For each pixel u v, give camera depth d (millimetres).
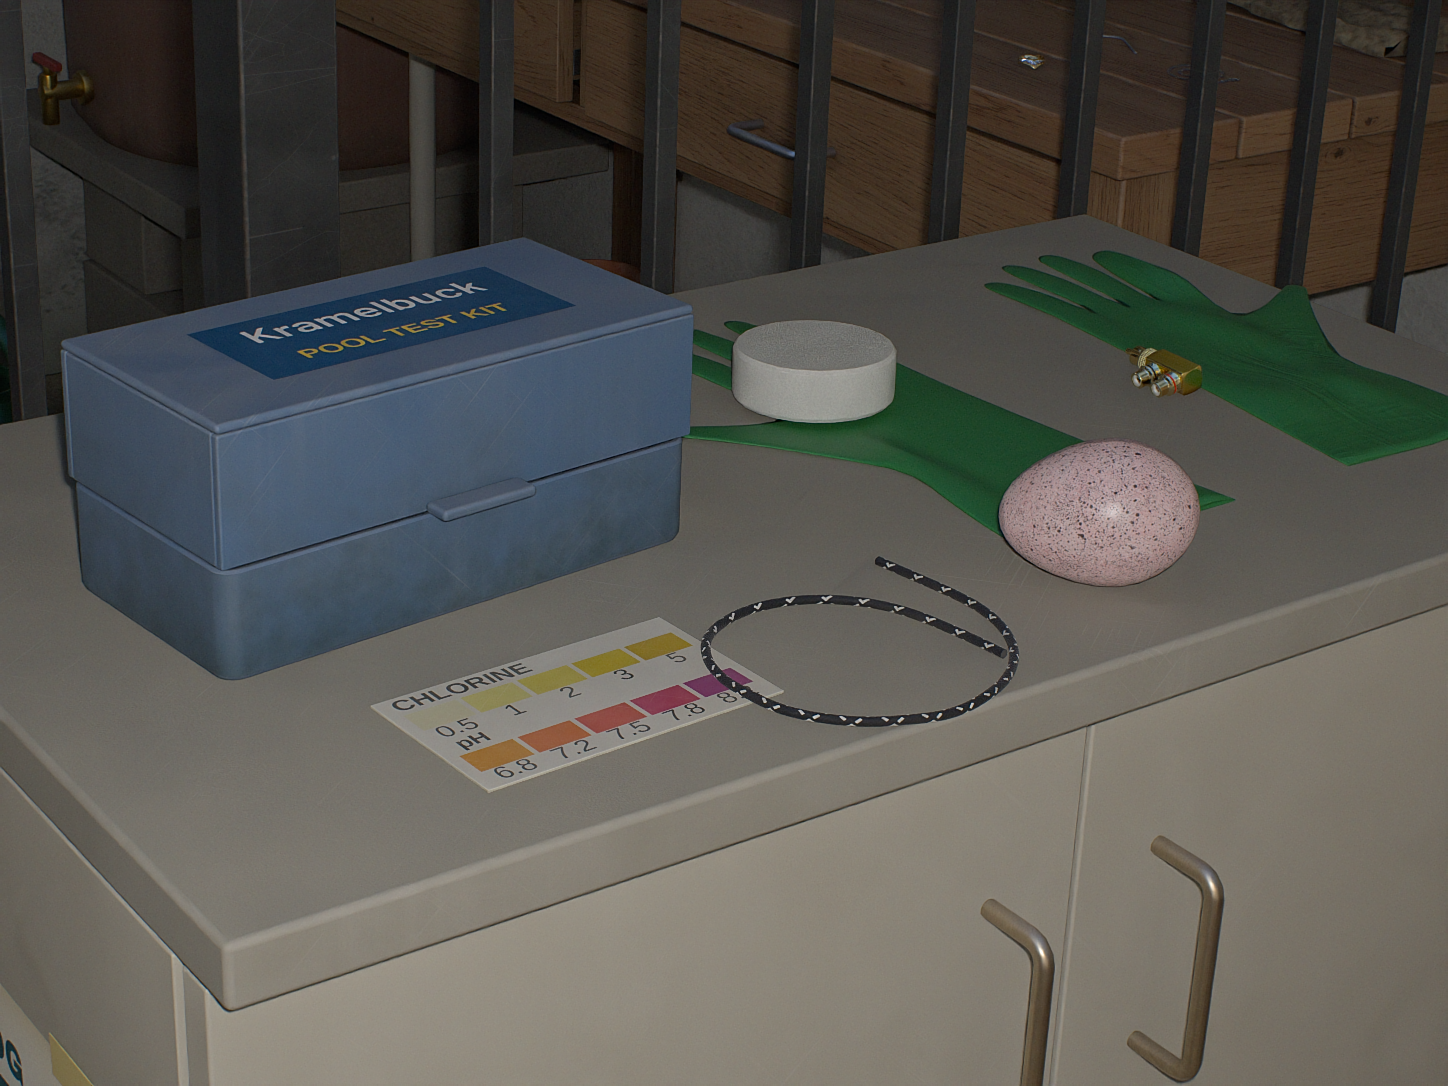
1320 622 1082
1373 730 1166
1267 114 1934
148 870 855
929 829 1016
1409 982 1258
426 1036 902
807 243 1466
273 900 839
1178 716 1082
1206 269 1461
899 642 1024
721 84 2244
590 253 3593
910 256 1461
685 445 1198
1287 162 1993
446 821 888
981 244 1486
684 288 3426
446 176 3331
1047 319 1374
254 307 1040
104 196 3591
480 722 949
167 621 990
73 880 917
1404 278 2453
